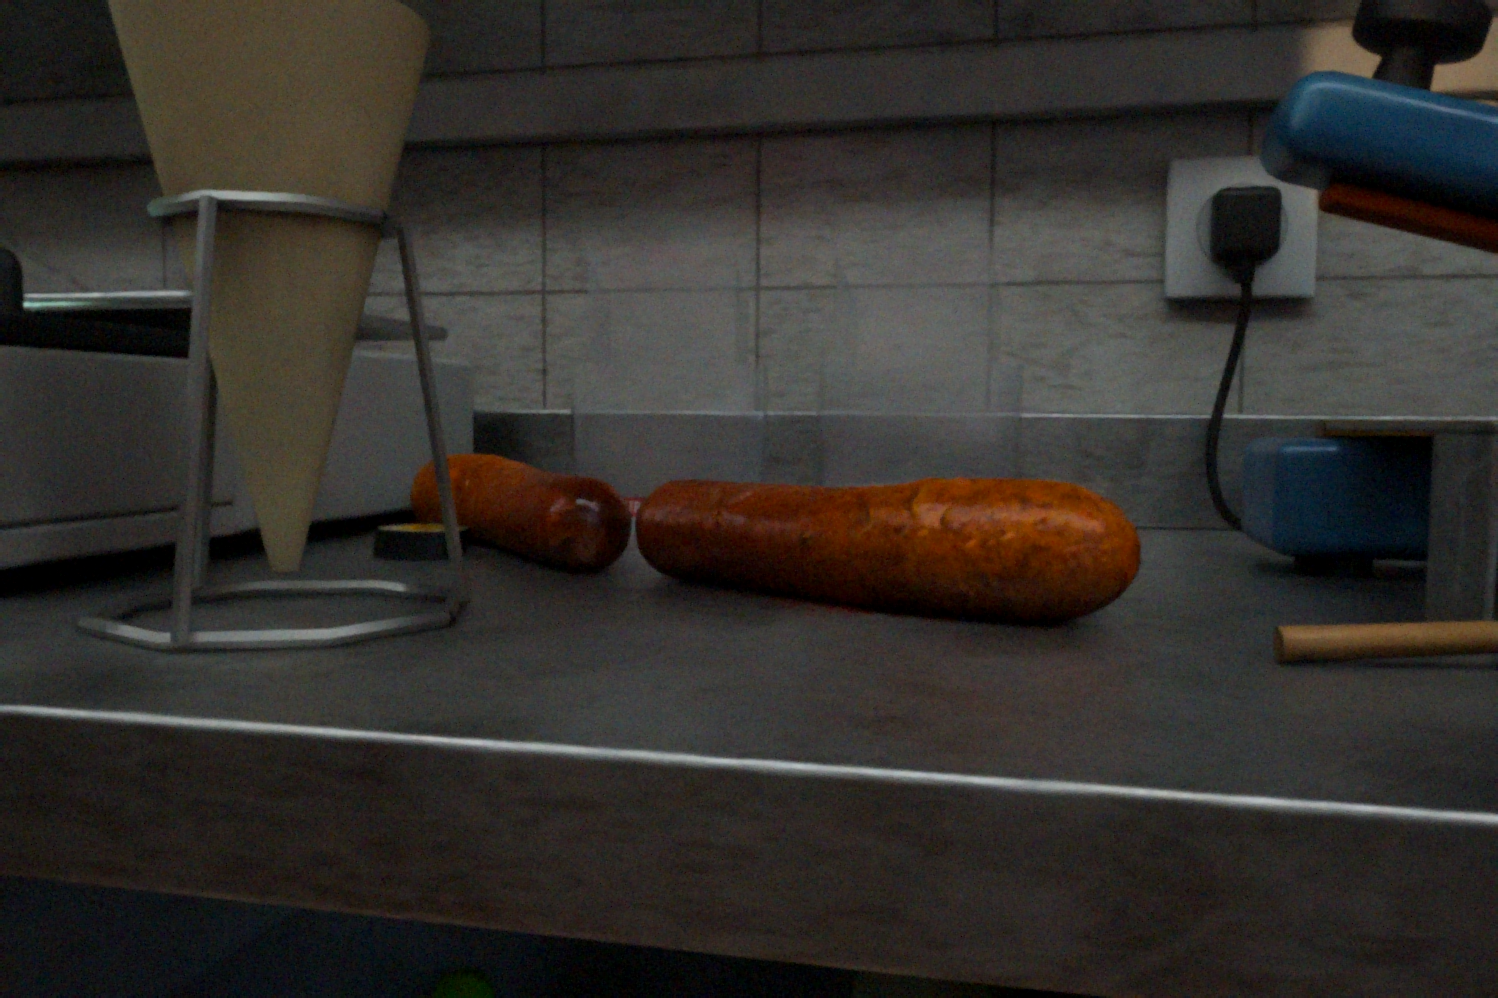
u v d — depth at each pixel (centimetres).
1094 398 73.4
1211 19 70.5
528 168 80.7
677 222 78.6
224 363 35.3
